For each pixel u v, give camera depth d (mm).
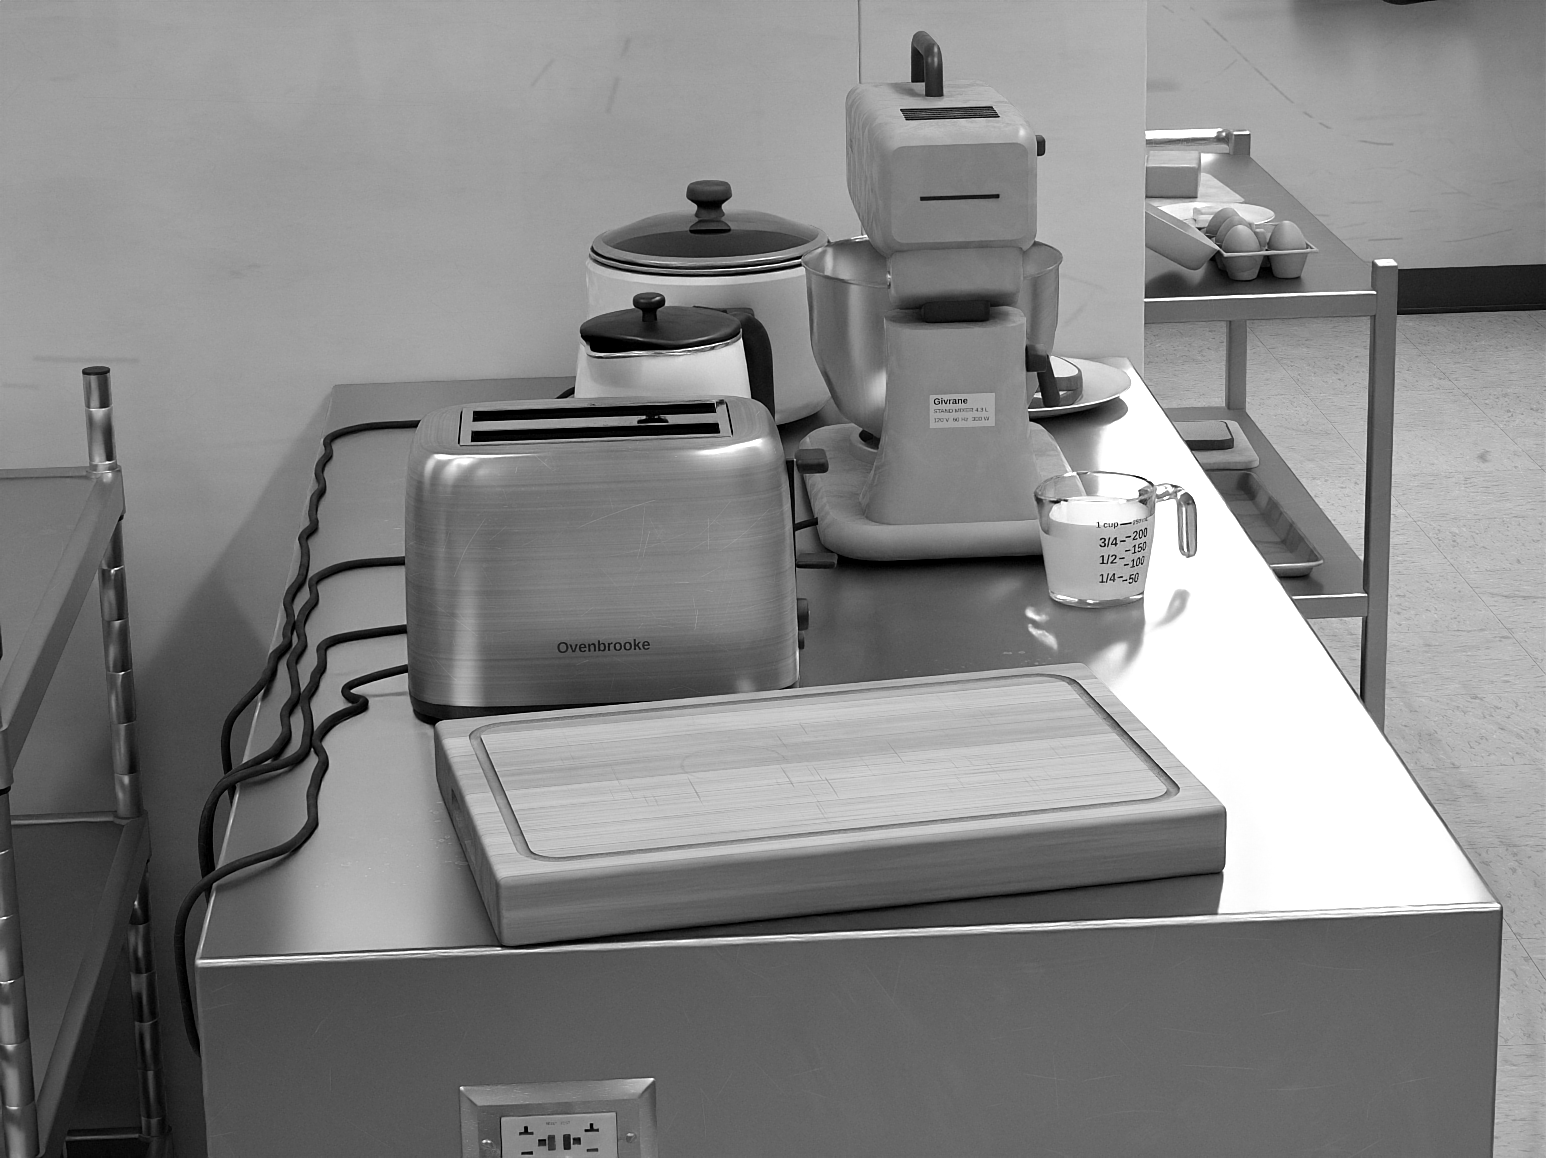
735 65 3308
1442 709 5181
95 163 3299
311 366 3366
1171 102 7496
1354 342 7415
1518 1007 4163
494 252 3345
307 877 2154
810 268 2940
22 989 2642
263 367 3364
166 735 3462
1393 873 2122
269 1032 2048
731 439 2384
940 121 2704
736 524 2380
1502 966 4279
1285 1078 2095
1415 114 7534
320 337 3359
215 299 3342
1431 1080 2101
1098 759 2198
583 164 3326
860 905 2081
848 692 2336
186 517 3401
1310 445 6625
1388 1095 2102
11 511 3167
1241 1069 2091
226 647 3440
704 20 3295
